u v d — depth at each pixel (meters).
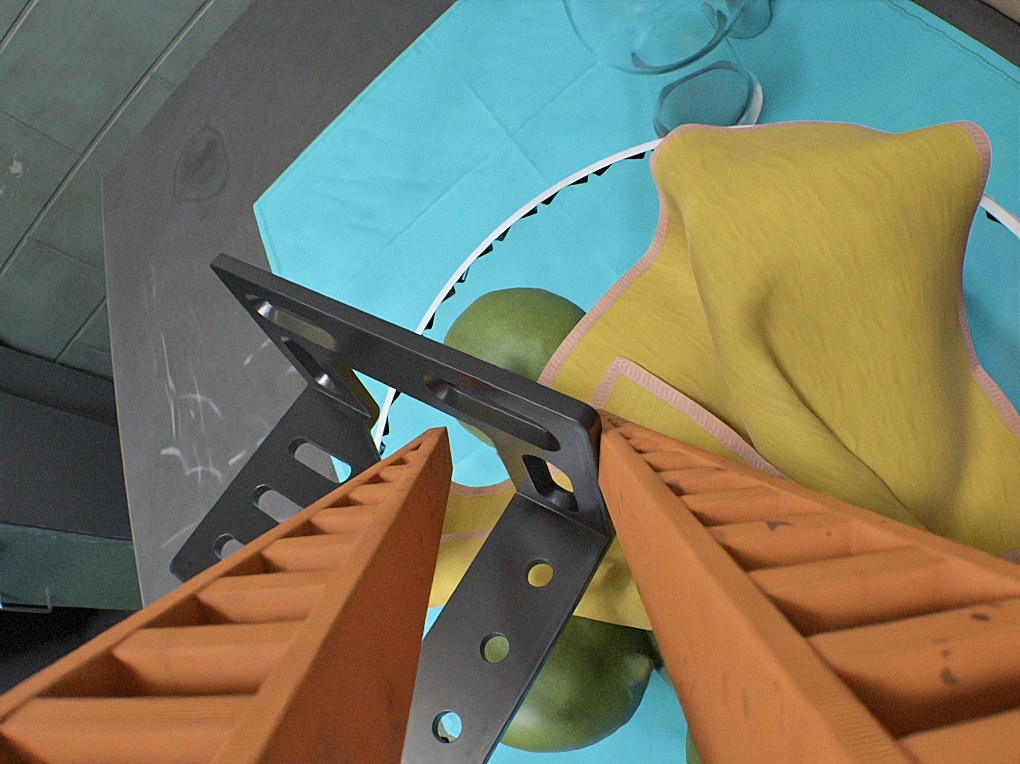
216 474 0.506
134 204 0.753
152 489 0.550
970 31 0.298
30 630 1.952
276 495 0.461
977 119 0.284
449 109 0.485
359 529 0.077
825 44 0.337
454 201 0.448
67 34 1.061
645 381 0.190
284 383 0.492
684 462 0.087
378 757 0.053
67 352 1.606
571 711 0.173
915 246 0.149
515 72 0.459
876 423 0.166
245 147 0.640
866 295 0.151
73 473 1.378
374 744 0.052
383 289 0.459
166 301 0.632
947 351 0.170
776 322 0.165
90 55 1.110
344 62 0.589
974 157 0.147
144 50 1.153
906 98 0.305
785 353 0.170
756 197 0.157
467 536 0.214
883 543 0.052
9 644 1.861
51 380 1.481
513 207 0.419
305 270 0.516
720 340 0.163
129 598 1.563
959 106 0.290
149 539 0.532
